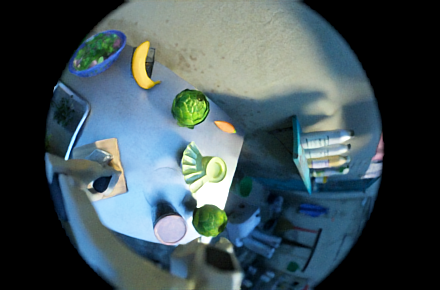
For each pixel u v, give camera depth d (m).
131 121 0.266
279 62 0.220
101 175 0.104
